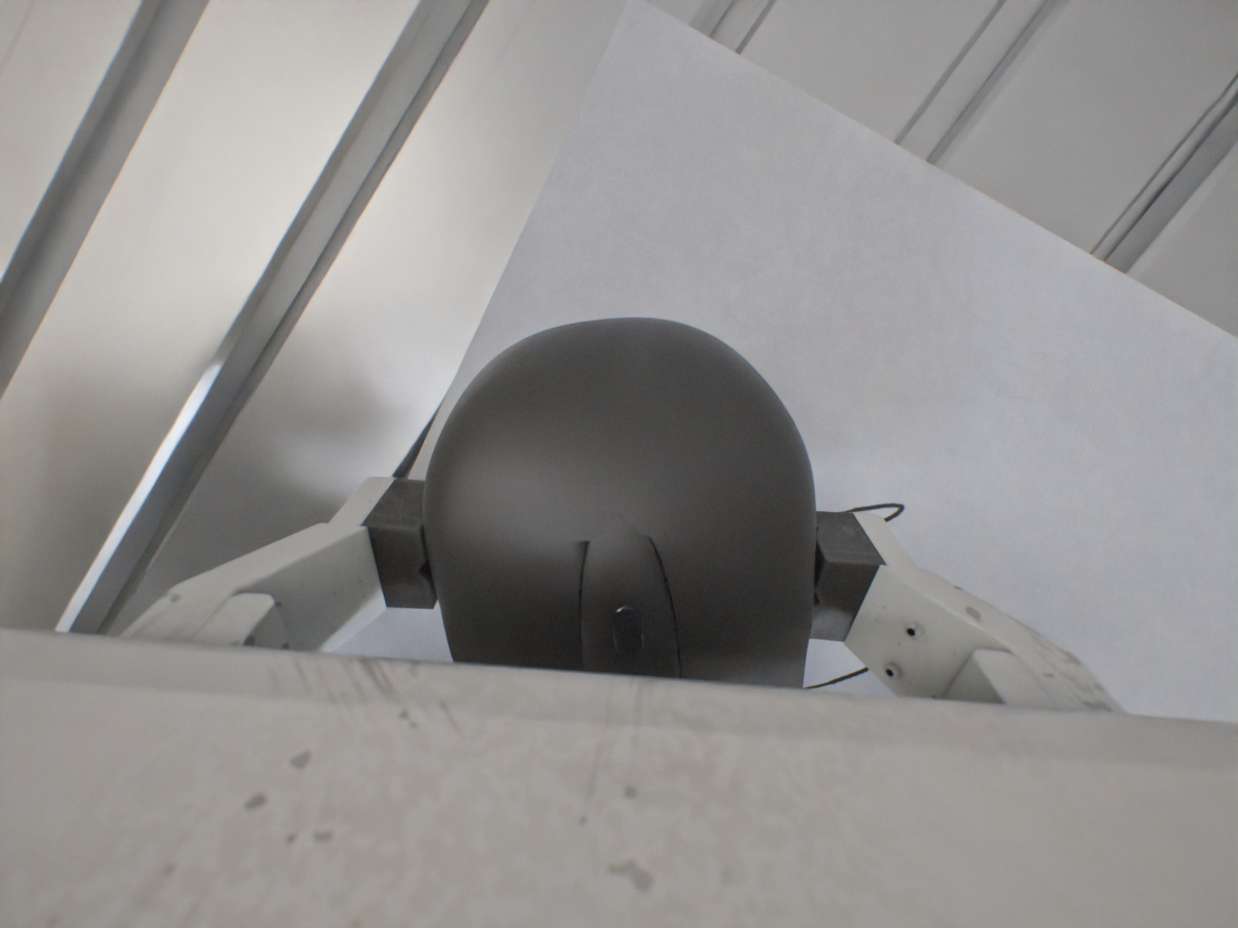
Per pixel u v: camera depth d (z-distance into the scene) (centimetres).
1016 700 5.8
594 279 10.3
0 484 11.3
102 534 11.4
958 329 10.3
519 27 9.7
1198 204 9.9
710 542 7.1
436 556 7.7
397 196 10.2
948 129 10.9
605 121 9.9
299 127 10.1
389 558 8.3
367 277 10.4
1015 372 10.4
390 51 9.8
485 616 7.6
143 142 10.2
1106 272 10.1
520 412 7.4
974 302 10.2
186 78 10.0
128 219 10.4
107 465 11.1
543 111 9.9
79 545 11.4
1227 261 10.0
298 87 10.0
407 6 9.7
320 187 10.3
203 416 11.4
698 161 10.0
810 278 10.2
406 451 10.9
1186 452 10.5
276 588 7.0
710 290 10.3
